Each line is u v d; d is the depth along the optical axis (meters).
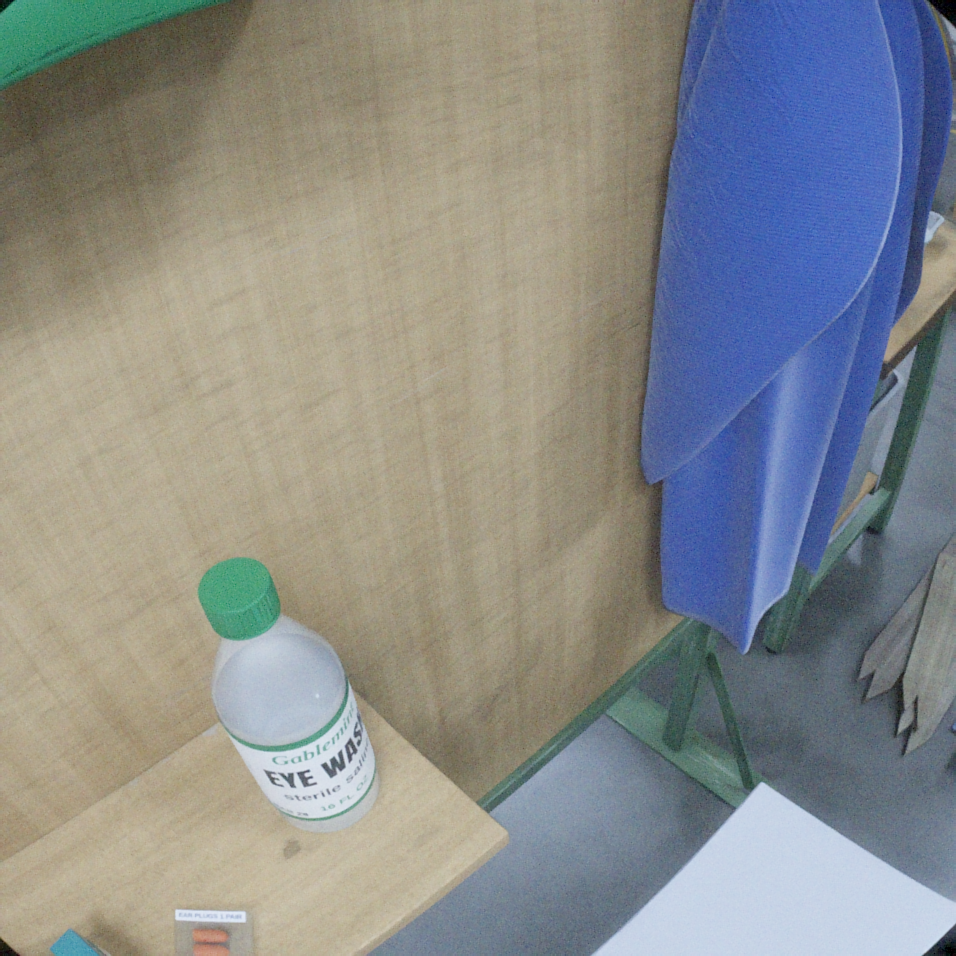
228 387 0.421
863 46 0.445
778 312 0.544
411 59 0.396
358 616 0.588
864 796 1.271
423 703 0.709
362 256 0.441
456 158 0.452
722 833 0.521
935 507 1.783
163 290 0.368
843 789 1.290
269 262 0.402
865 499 1.825
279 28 0.337
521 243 0.523
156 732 0.497
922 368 1.441
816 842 0.503
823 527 0.850
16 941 0.378
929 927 0.414
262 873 0.447
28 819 0.444
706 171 0.527
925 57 0.477
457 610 0.674
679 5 0.510
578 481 0.711
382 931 0.417
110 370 0.368
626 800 1.335
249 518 0.474
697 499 0.775
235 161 0.361
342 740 0.416
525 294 0.549
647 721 1.443
